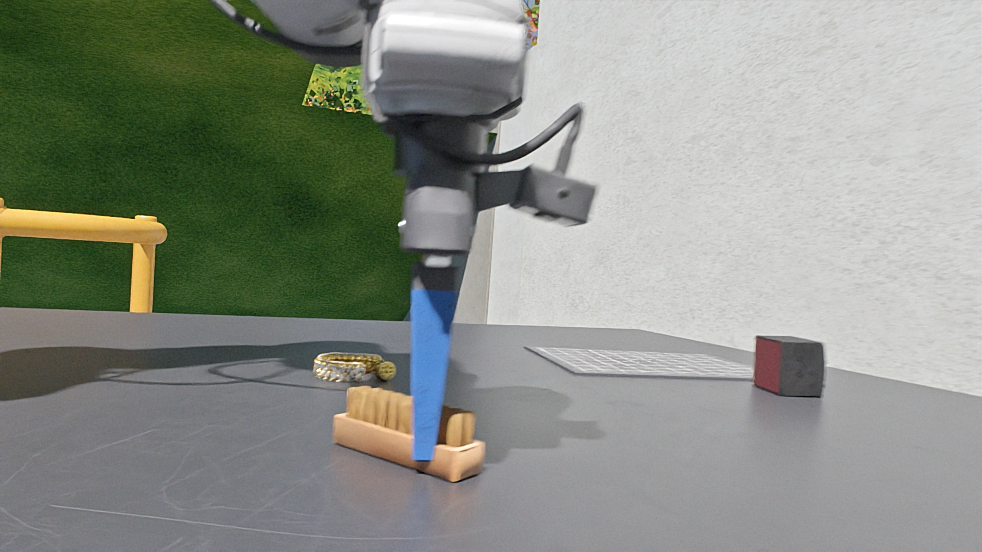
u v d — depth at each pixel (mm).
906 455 470
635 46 1933
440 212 307
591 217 2122
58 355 625
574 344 1043
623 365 824
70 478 311
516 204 368
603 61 2109
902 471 427
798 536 304
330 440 410
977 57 994
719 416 566
